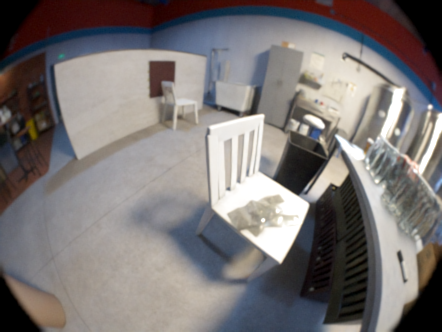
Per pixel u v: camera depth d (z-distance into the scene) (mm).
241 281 659
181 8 2540
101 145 1595
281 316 429
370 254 185
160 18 3054
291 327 342
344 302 193
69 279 324
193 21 2738
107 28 2124
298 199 707
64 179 991
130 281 537
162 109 2371
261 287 621
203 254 797
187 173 1422
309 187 1287
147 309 421
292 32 1834
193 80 2658
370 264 159
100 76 1120
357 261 300
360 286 182
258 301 541
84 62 814
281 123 2839
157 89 2031
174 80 2229
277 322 397
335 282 344
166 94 2071
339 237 559
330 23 1156
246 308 506
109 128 1616
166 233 879
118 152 1560
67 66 640
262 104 2872
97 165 1300
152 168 1411
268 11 1744
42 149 1295
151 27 3455
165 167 1452
